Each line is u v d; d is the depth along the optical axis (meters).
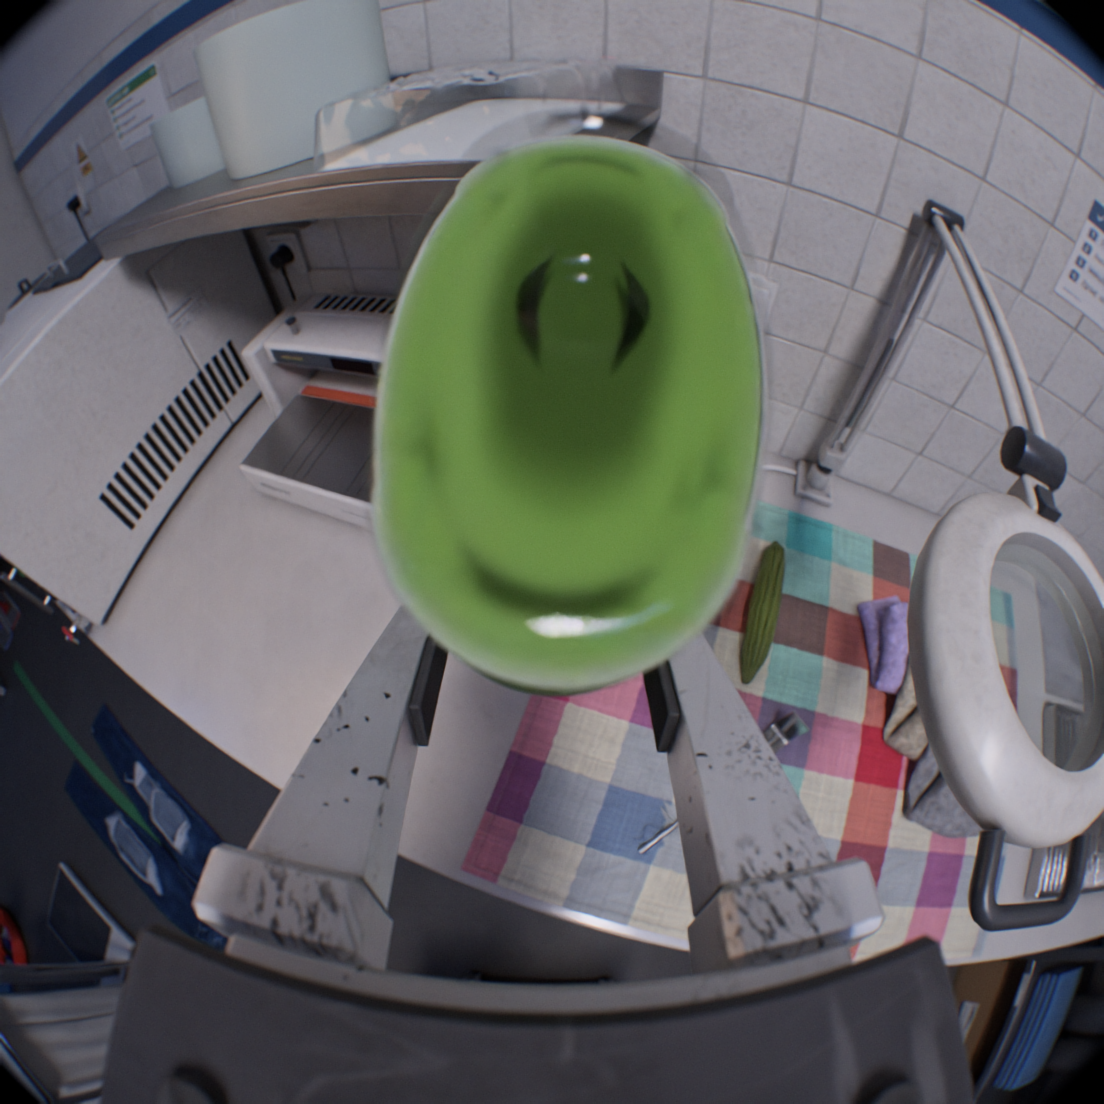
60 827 1.087
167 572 0.626
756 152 0.357
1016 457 0.186
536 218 0.055
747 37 0.249
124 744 1.296
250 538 0.652
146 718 1.361
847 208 0.364
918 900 0.373
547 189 0.057
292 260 0.654
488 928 1.089
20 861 0.950
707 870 0.057
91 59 0.243
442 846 0.454
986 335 0.224
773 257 0.453
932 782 0.427
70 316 0.375
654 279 0.054
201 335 0.614
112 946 0.850
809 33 0.218
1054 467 0.173
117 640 0.568
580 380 0.051
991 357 0.219
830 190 0.356
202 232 0.313
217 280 0.596
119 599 0.603
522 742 0.510
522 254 0.054
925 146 0.259
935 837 0.410
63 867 0.965
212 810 1.221
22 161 0.414
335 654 0.563
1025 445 0.178
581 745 0.506
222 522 0.669
